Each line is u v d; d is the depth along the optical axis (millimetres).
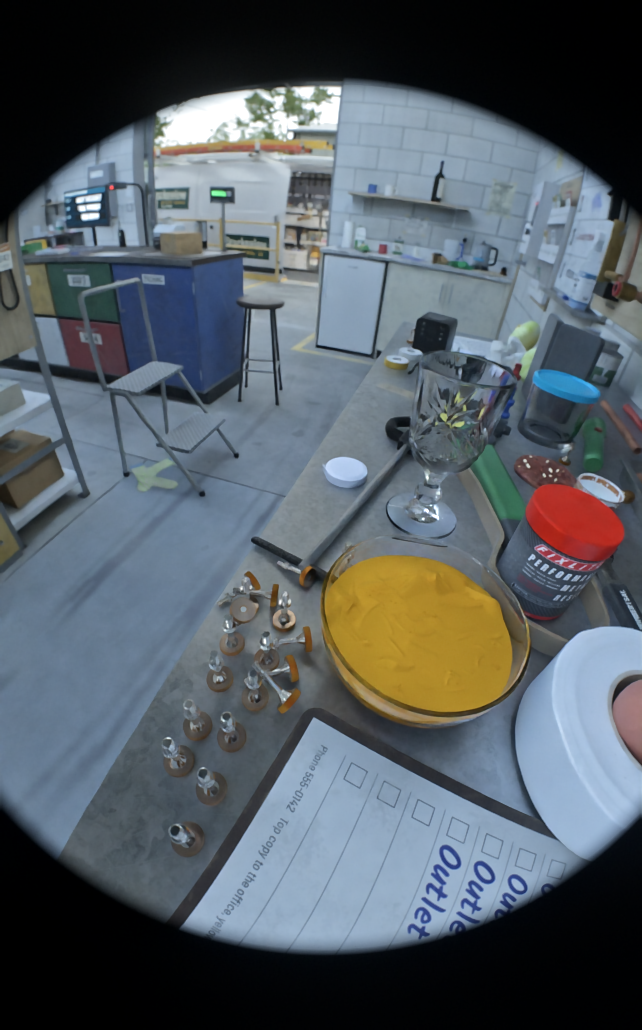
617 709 197
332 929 154
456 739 240
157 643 1221
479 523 415
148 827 186
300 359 3447
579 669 224
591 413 719
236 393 2756
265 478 1980
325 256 3193
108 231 4107
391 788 211
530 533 293
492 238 3166
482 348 988
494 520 387
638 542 416
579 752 183
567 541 265
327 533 365
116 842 177
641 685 196
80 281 2197
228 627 259
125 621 1269
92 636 1209
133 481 1861
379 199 3244
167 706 240
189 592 1390
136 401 2538
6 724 950
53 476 1600
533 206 2068
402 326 1081
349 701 255
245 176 5945
